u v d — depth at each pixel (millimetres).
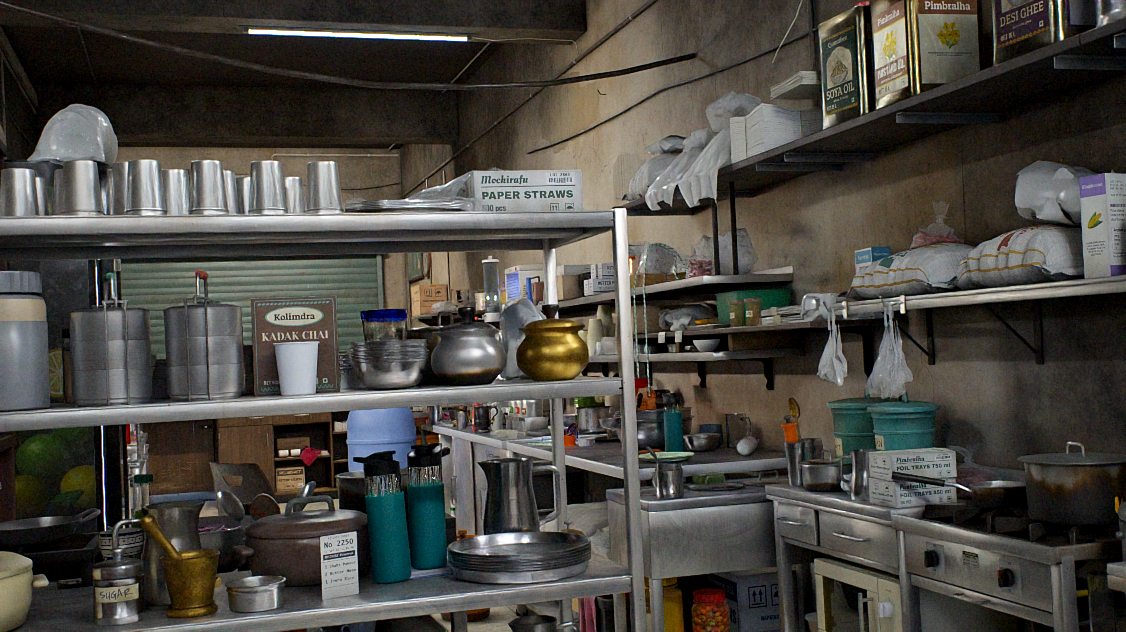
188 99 9220
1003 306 3421
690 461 4466
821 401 4407
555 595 2189
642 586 2237
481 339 2233
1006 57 2924
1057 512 2774
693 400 5509
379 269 12216
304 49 8321
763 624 4489
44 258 2393
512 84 5111
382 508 2260
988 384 3497
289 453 11459
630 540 2236
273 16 6225
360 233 2315
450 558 2277
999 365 3447
